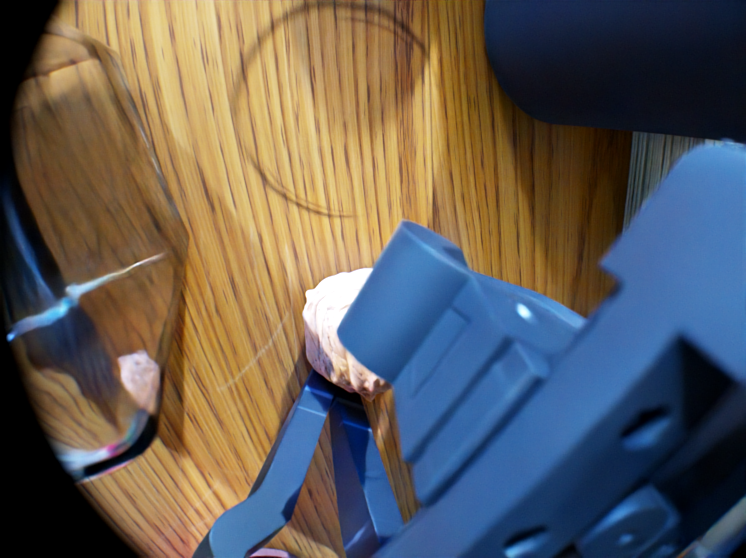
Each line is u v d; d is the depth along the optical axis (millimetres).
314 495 159
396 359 51
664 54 81
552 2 101
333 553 176
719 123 85
